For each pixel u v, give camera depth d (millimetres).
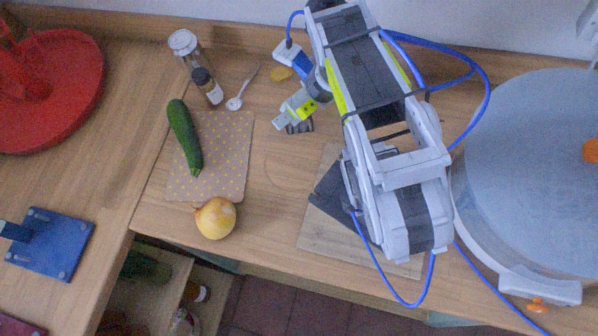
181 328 1422
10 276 819
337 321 1514
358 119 364
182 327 1423
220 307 1483
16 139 960
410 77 857
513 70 764
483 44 750
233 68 945
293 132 846
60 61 1045
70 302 774
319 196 769
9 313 785
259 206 793
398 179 323
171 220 811
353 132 352
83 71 1016
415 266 689
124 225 824
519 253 604
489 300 658
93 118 954
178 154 868
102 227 830
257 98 899
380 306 1396
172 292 1135
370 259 706
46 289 794
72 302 774
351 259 711
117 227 825
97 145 919
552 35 684
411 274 684
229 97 913
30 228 830
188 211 813
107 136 925
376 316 1499
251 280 1631
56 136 910
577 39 628
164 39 999
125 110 947
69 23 1047
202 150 863
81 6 993
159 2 897
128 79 986
